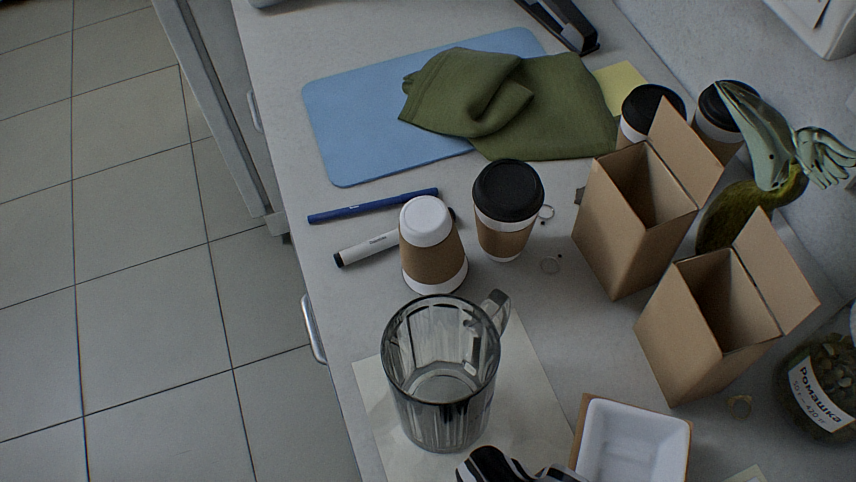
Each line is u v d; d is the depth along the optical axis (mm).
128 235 1769
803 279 415
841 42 450
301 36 840
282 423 1467
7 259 1743
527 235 598
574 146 709
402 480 532
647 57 795
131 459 1429
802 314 424
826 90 550
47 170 1917
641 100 611
